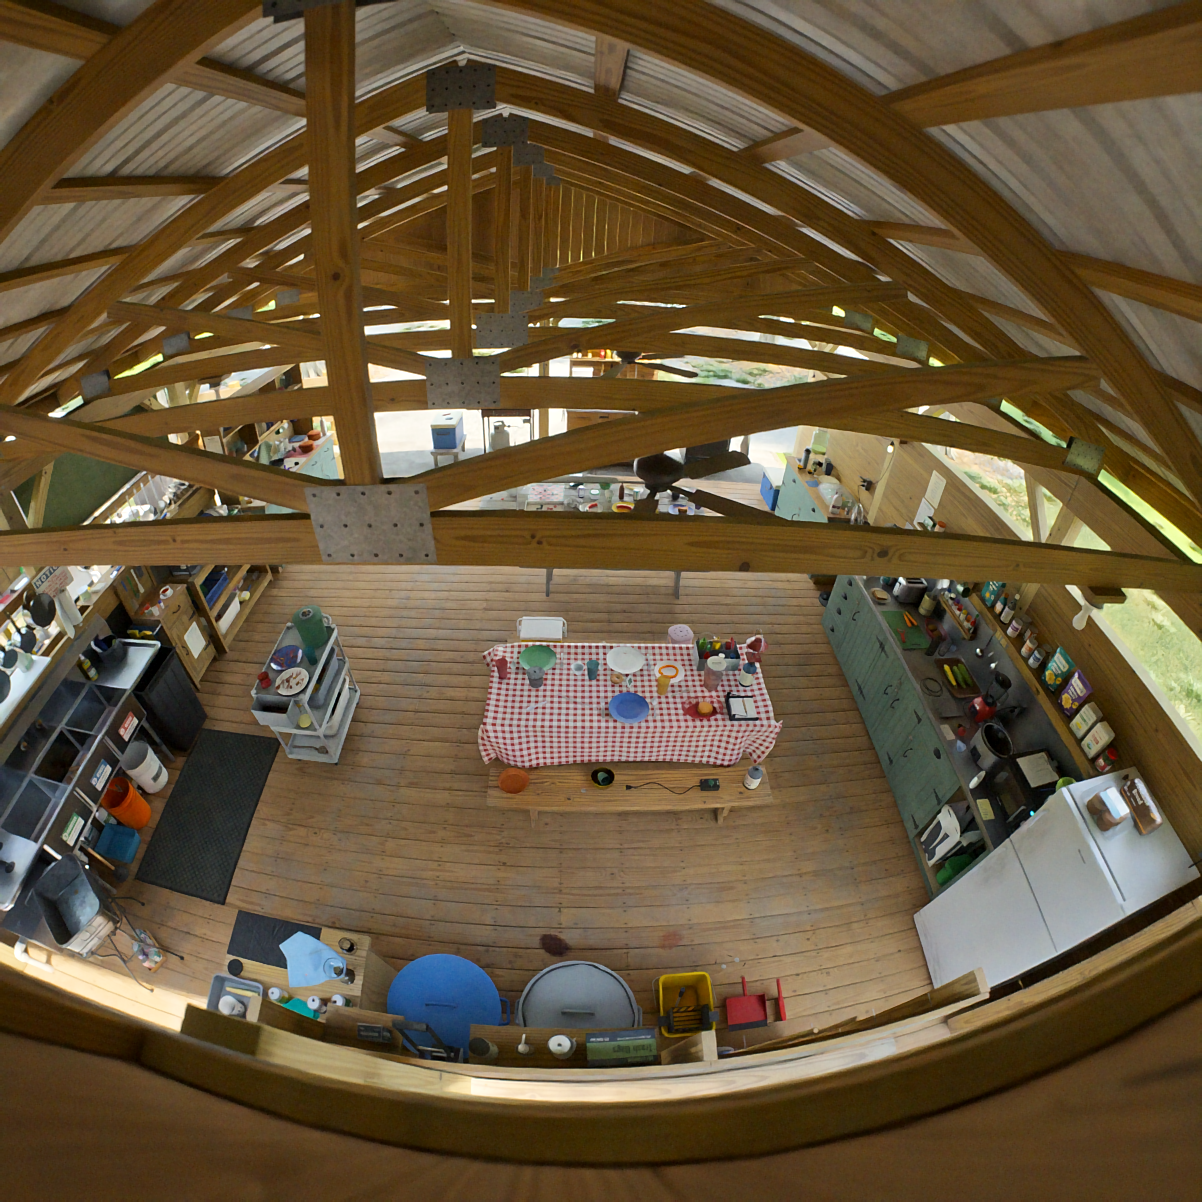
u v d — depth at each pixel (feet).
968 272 5.200
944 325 9.783
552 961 9.122
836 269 9.167
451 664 15.291
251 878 9.393
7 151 1.623
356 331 3.073
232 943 5.976
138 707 9.905
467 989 6.725
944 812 10.097
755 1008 8.408
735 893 10.482
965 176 2.440
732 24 1.944
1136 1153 0.205
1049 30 1.008
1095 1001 0.696
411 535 4.112
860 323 16.746
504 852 10.978
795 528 4.249
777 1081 5.214
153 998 6.626
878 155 2.430
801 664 16.162
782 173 5.574
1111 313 3.193
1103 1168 0.209
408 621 16.564
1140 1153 0.202
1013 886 6.897
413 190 10.502
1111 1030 0.635
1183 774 5.518
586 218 17.600
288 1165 0.458
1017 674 10.157
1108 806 5.615
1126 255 2.145
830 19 1.713
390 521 4.018
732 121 4.281
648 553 4.345
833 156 3.973
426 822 11.331
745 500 24.177
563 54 3.730
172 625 12.087
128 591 11.266
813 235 9.207
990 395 3.485
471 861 10.712
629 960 9.241
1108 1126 0.282
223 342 12.222
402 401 7.037
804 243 8.853
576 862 10.943
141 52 1.547
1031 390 3.429
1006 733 9.595
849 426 7.578
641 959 9.268
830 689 15.383
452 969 6.962
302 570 18.256
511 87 4.474
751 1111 0.786
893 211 4.706
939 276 6.391
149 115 2.487
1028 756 8.651
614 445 3.752
